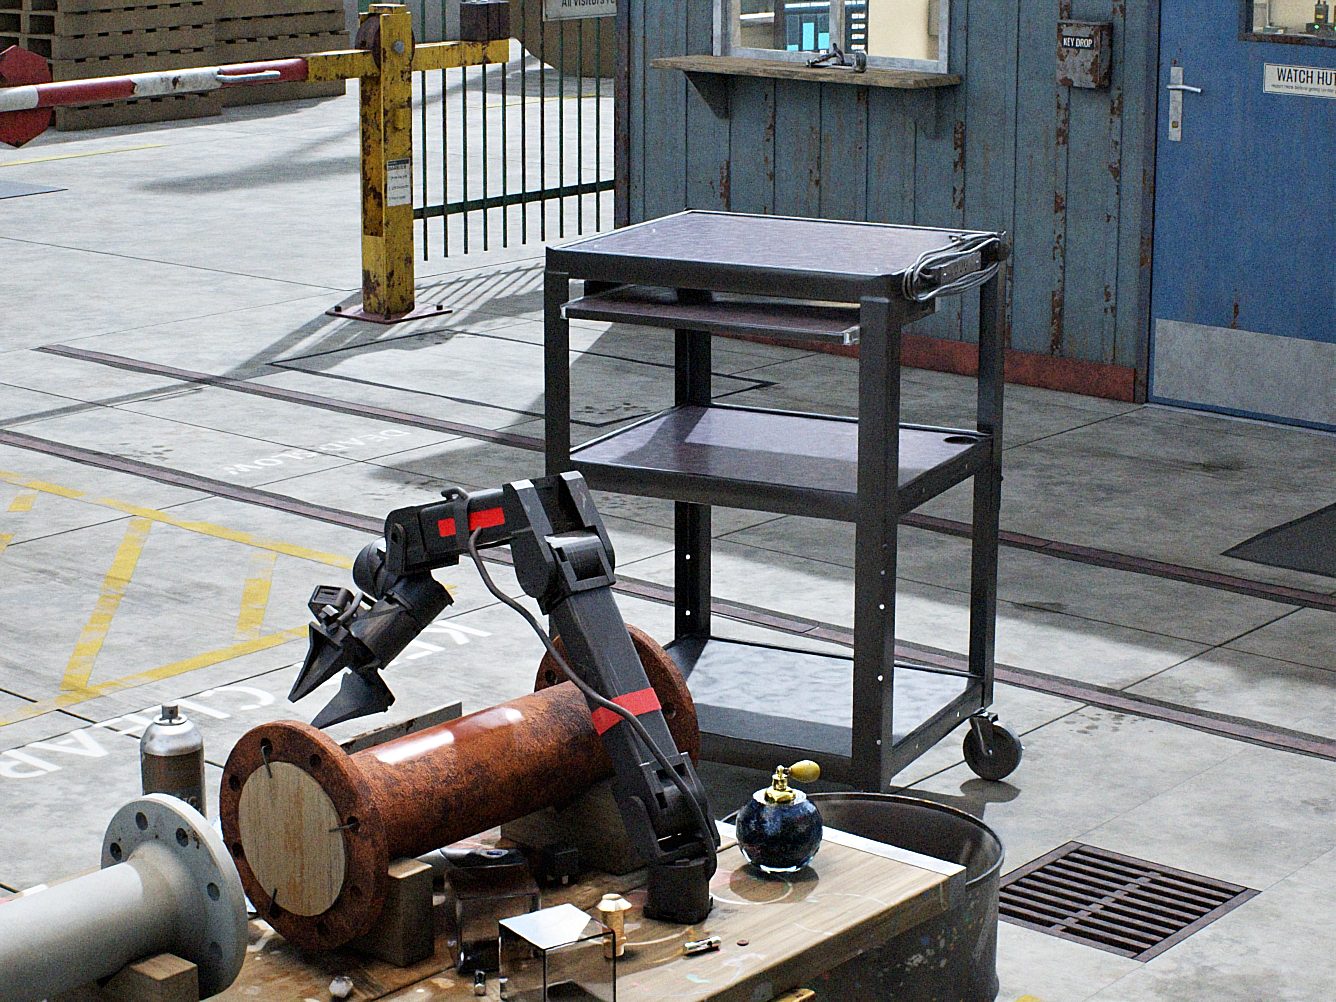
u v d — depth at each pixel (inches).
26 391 350.16
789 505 188.40
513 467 309.60
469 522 111.60
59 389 351.35
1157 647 243.12
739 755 194.48
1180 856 193.68
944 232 202.05
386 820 100.69
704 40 380.82
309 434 325.80
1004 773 208.33
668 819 104.60
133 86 359.94
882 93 362.92
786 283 185.03
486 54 410.15
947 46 354.38
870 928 106.19
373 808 97.67
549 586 107.02
